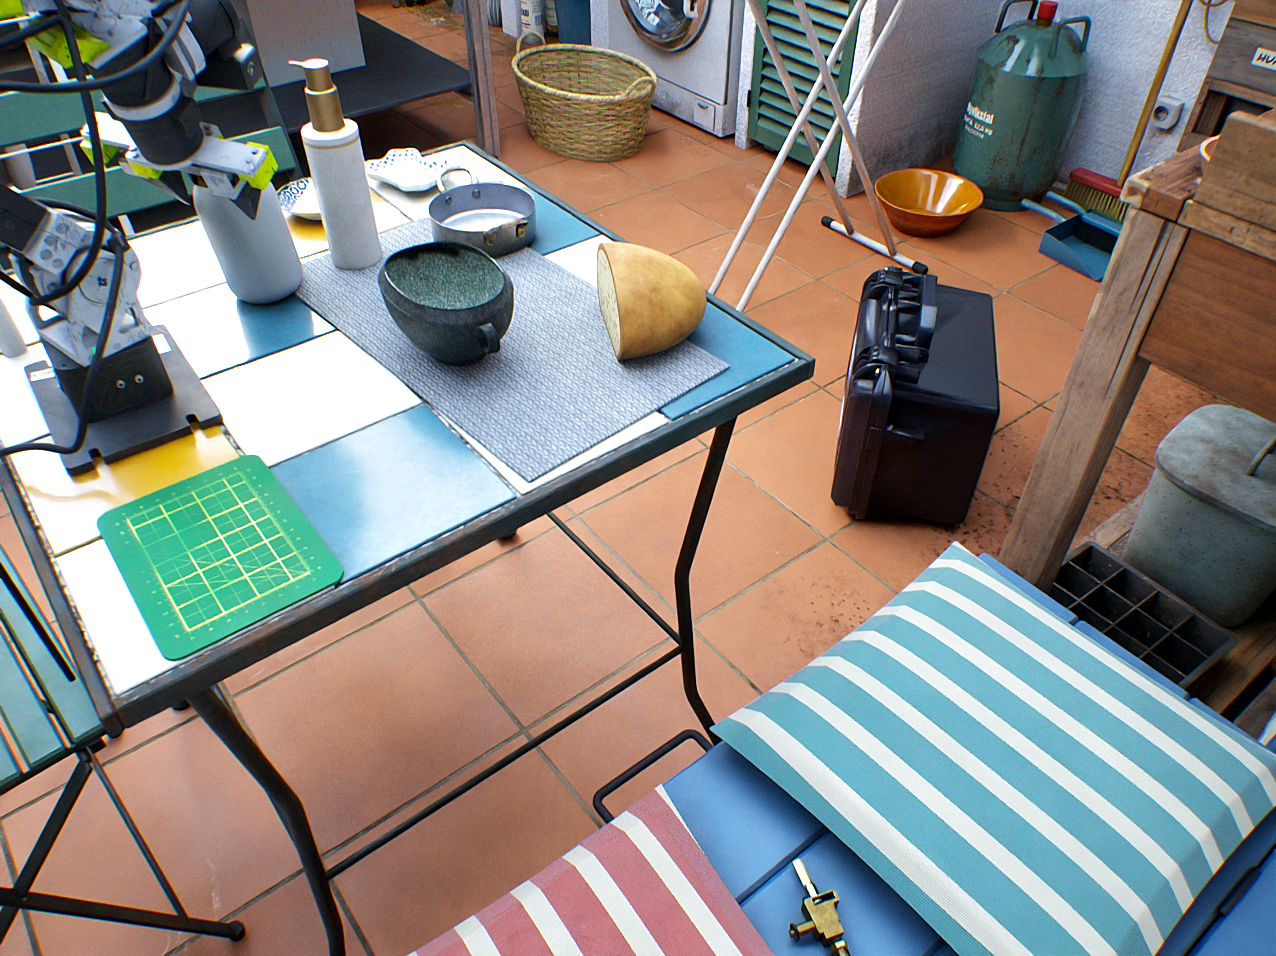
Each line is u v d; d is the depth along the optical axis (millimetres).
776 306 2333
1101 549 1309
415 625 1588
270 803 1348
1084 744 830
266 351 920
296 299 991
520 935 713
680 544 1730
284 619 673
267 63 2725
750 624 1592
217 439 821
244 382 883
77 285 742
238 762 1396
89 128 677
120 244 765
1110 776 808
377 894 1252
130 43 712
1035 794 795
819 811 816
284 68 2761
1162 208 834
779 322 2280
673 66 3095
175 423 822
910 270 2466
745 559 1703
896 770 814
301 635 683
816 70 2681
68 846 1299
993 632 924
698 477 1866
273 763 1395
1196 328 857
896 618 948
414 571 721
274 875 1270
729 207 2728
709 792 870
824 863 821
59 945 1202
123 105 750
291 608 682
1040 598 1045
